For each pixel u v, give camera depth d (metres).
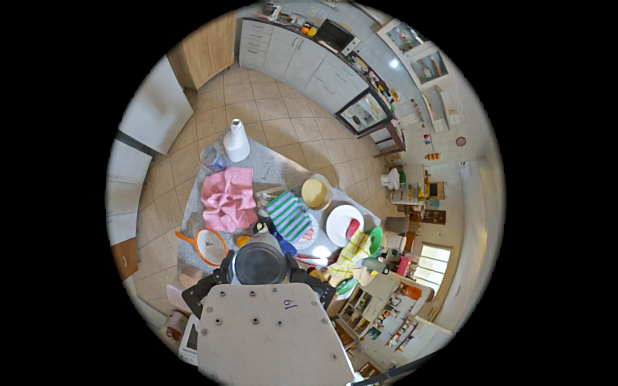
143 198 0.401
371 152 2.088
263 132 1.122
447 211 2.303
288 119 1.250
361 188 1.882
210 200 0.308
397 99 0.915
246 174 0.399
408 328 0.611
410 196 1.836
